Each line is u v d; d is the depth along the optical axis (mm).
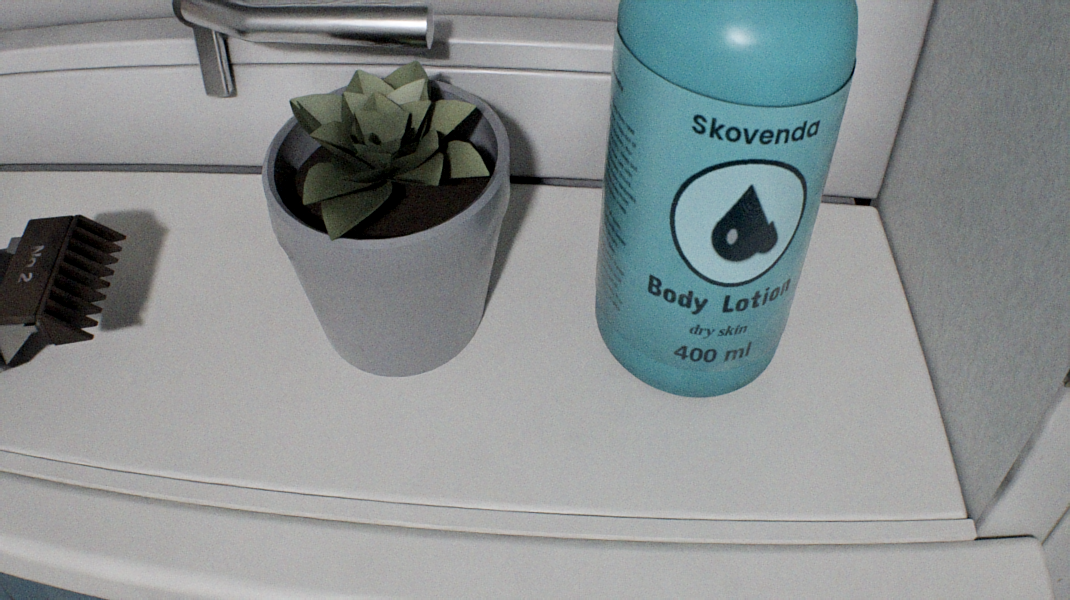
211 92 334
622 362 294
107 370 292
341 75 338
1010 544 252
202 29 315
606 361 302
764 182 227
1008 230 247
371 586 243
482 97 342
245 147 363
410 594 242
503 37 327
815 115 217
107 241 293
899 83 325
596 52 326
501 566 249
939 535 255
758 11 203
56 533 246
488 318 315
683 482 269
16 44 333
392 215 268
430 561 249
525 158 361
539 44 326
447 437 279
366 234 263
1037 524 254
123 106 350
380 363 288
